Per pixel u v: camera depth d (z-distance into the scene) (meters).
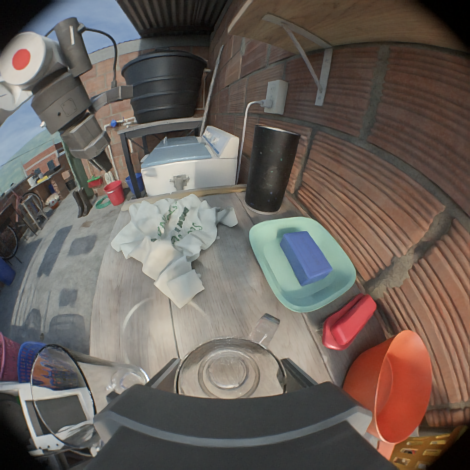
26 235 0.948
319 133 0.252
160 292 0.202
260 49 0.270
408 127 0.078
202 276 0.230
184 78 0.732
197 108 1.481
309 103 0.238
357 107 0.142
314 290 0.220
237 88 0.554
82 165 1.407
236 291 0.218
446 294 0.057
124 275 0.209
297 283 0.229
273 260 0.259
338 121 0.196
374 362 0.085
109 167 0.210
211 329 0.174
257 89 0.407
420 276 0.105
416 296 0.107
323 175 0.284
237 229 0.313
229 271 0.242
